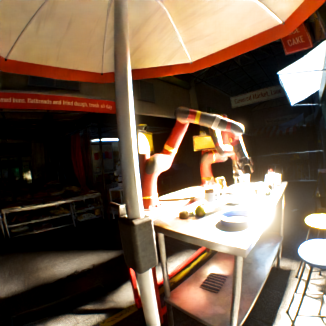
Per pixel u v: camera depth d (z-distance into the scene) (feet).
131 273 3.908
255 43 3.221
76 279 5.272
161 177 17.660
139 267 1.208
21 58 3.035
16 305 3.394
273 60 18.809
